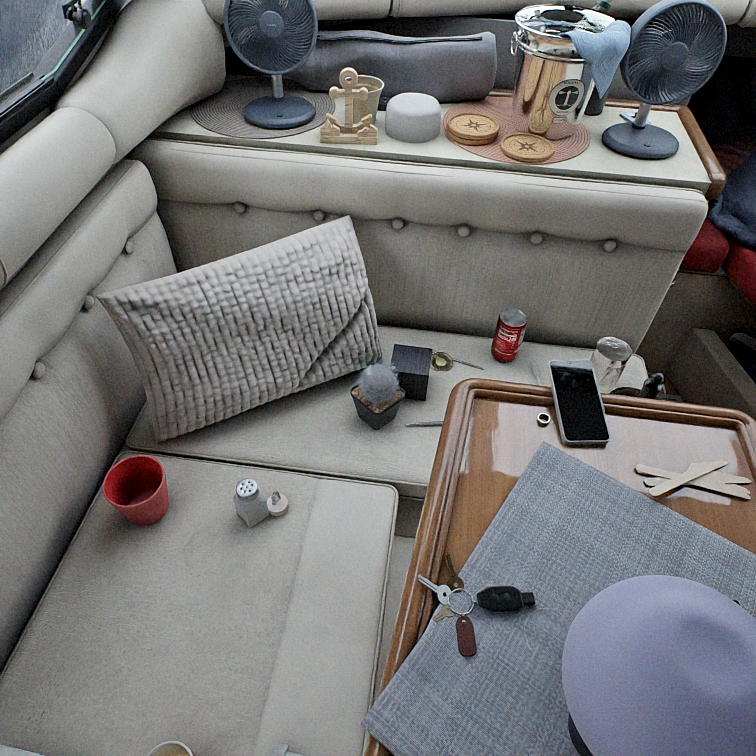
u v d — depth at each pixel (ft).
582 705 1.573
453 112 4.507
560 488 2.814
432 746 2.047
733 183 6.389
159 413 3.764
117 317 3.365
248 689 2.933
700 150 4.175
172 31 3.861
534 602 2.403
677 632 1.503
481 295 4.541
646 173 3.966
